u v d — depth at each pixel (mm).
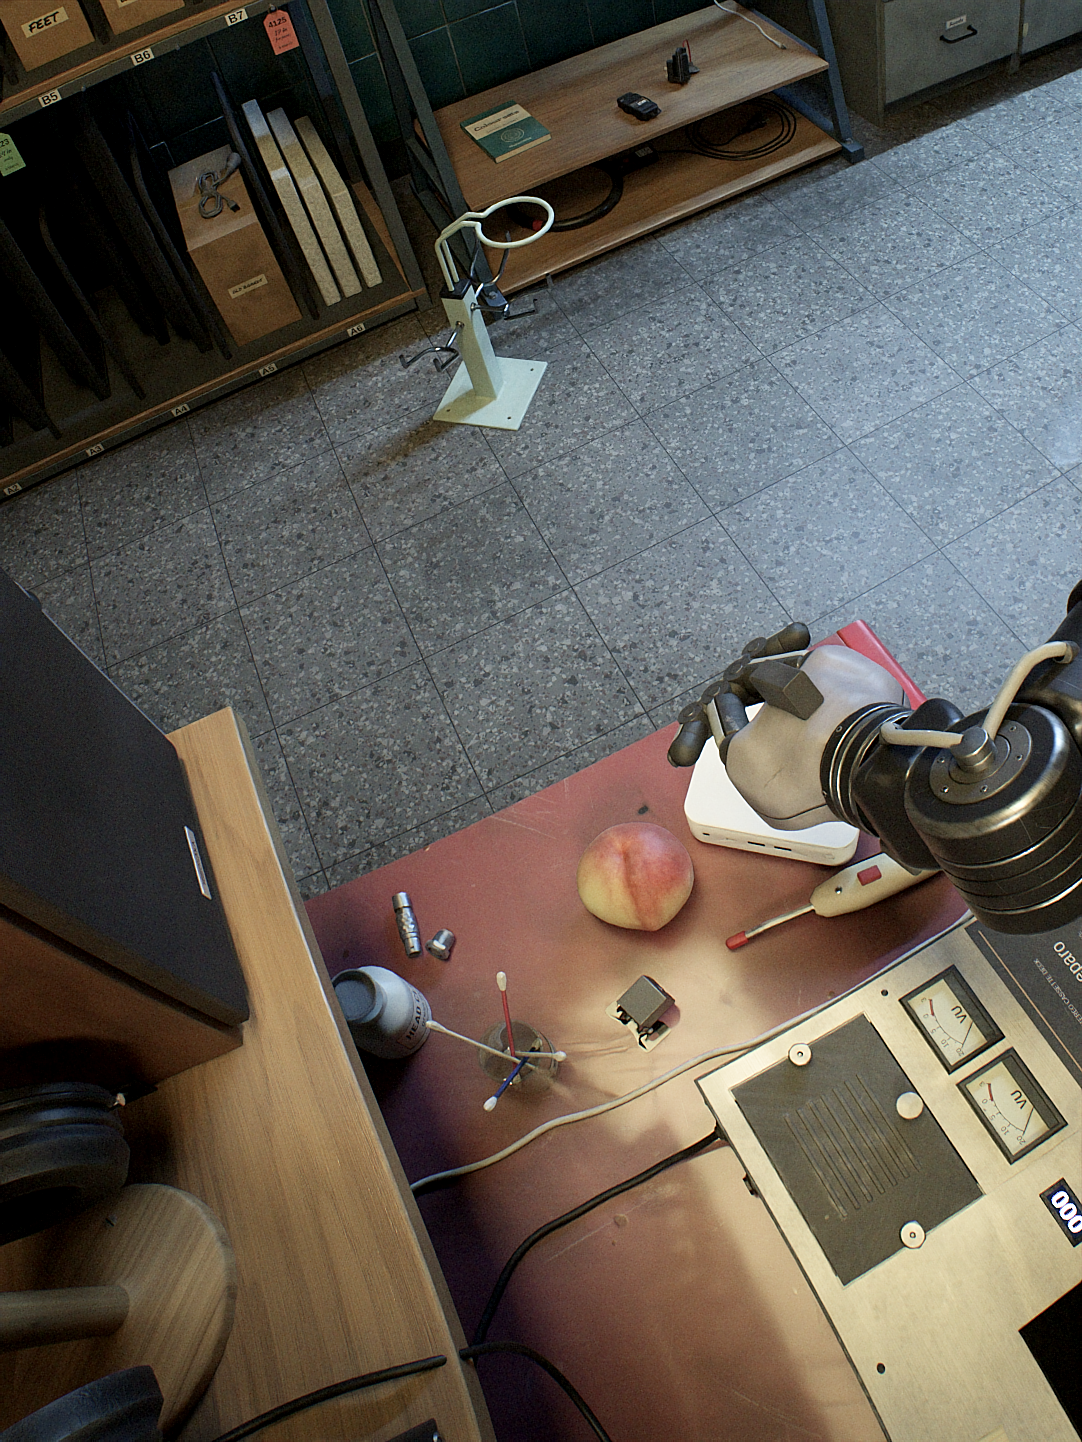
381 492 2216
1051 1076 551
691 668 1826
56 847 366
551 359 2420
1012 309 2311
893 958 702
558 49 3030
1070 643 404
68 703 453
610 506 2104
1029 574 1843
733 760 498
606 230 2654
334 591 2052
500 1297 571
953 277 2411
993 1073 558
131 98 2539
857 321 2358
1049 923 361
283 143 2506
